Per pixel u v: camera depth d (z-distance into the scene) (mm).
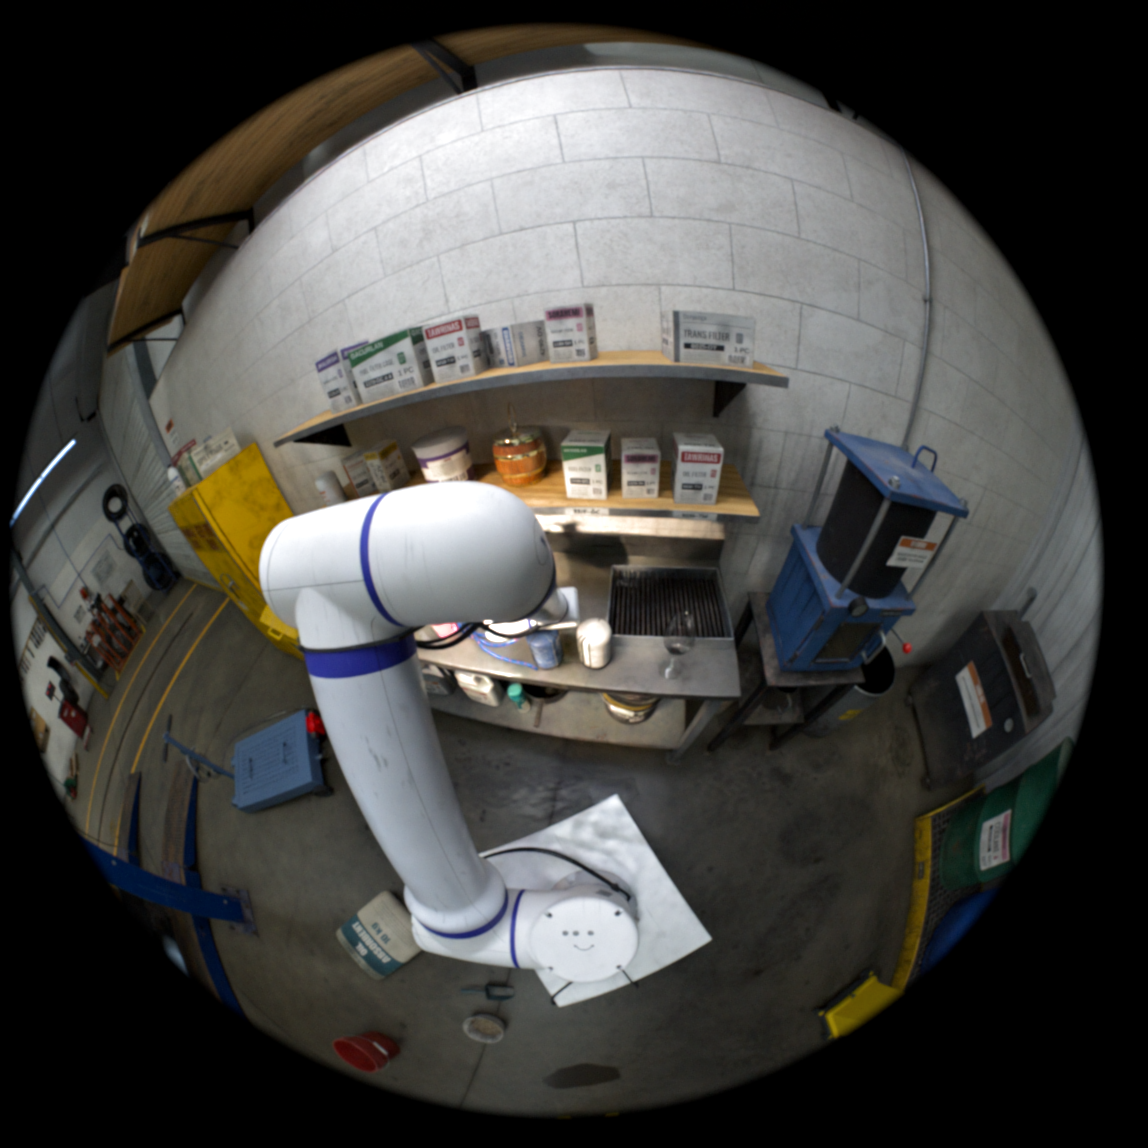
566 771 1452
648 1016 400
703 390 780
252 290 607
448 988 562
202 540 1155
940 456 569
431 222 527
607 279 622
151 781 953
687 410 834
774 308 549
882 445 531
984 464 450
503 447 821
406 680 265
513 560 223
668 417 865
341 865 1031
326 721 232
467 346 597
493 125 268
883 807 826
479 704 1531
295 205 368
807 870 784
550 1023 419
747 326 438
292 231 456
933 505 353
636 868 503
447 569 207
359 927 707
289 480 1366
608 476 797
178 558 3149
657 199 422
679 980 543
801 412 723
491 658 972
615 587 1084
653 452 701
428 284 679
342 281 654
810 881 732
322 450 1191
